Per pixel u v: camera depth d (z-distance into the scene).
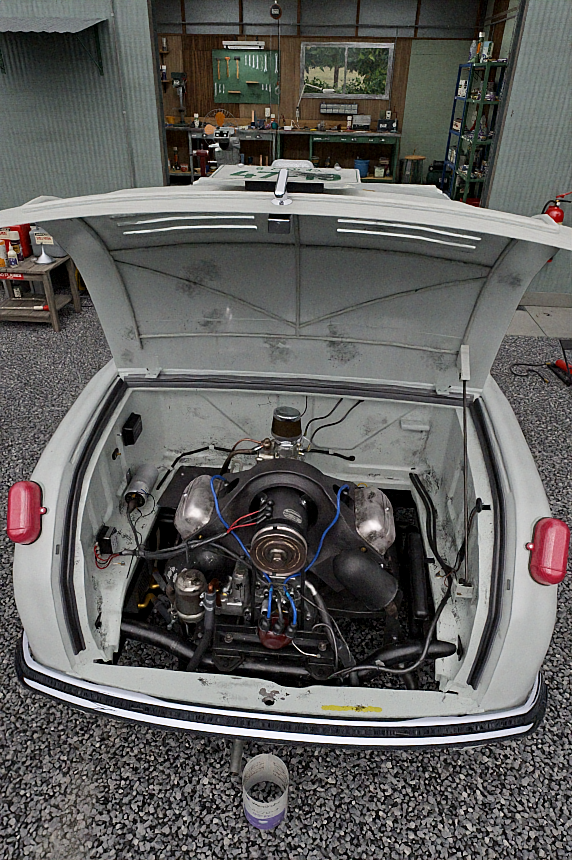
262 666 1.405
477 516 1.331
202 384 1.645
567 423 3.177
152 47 4.084
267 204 0.818
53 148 4.472
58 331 4.136
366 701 1.307
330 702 1.304
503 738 1.284
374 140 8.911
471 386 1.599
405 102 9.140
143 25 3.990
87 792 1.509
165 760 1.588
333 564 1.402
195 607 1.346
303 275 1.402
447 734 1.273
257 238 1.288
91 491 1.424
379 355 1.572
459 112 9.149
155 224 1.205
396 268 1.342
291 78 9.100
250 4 8.701
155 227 1.231
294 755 1.599
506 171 4.284
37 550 1.315
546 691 1.377
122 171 4.520
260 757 1.410
